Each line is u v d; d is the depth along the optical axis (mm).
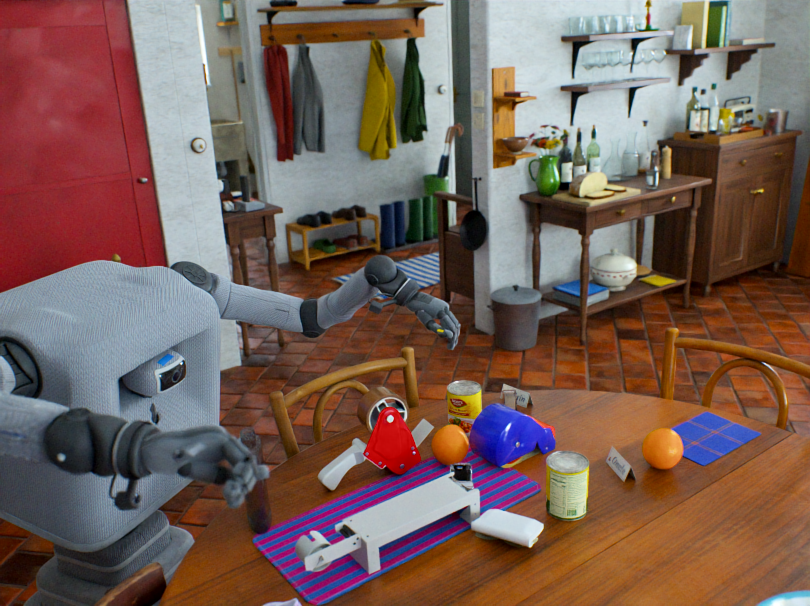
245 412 3543
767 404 3385
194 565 1335
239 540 1395
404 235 6066
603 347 4062
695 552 1307
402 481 1549
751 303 4590
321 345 4264
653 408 1796
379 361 1873
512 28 3852
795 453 1585
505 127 3967
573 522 1400
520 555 1320
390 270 1656
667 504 1439
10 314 1393
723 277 4729
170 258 3707
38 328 1343
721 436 1659
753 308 4494
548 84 4081
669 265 4853
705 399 1869
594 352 4016
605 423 1739
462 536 1377
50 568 1696
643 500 1454
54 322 1367
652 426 1717
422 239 6150
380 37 5837
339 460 1531
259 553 1358
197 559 1350
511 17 3832
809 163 4865
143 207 3601
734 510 1412
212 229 3792
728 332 4175
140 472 849
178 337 1498
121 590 1250
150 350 1431
